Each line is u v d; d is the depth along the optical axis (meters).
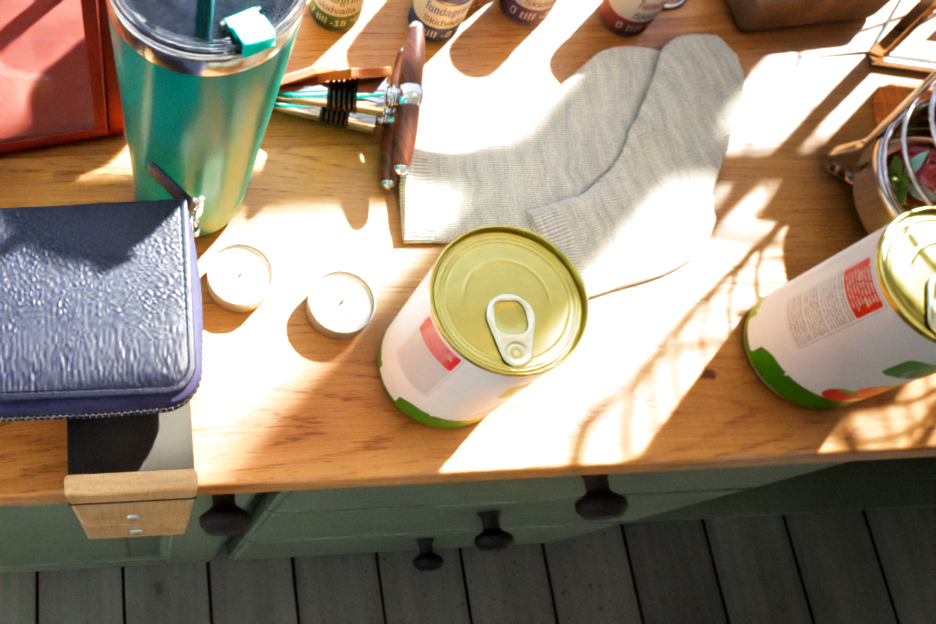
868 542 1.292
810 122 0.589
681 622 1.249
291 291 0.542
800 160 0.579
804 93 0.597
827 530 1.296
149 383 0.392
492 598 1.256
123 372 0.393
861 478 1.204
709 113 0.579
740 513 1.185
